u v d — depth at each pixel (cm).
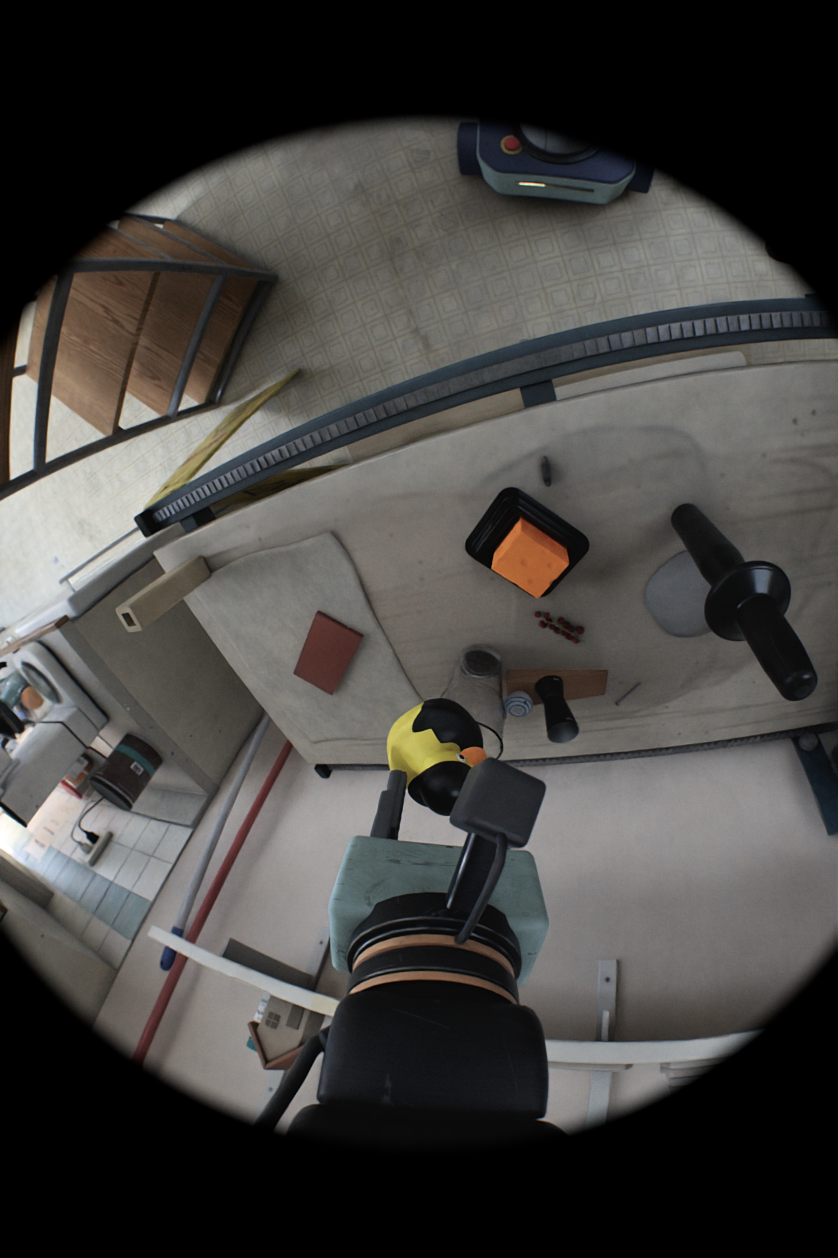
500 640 55.1
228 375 115.2
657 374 72.2
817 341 71.8
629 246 74.5
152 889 81.1
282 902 71.7
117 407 82.0
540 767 78.9
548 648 54.2
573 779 74.0
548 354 34.7
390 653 60.8
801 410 28.9
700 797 60.9
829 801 46.6
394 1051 8.1
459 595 52.1
